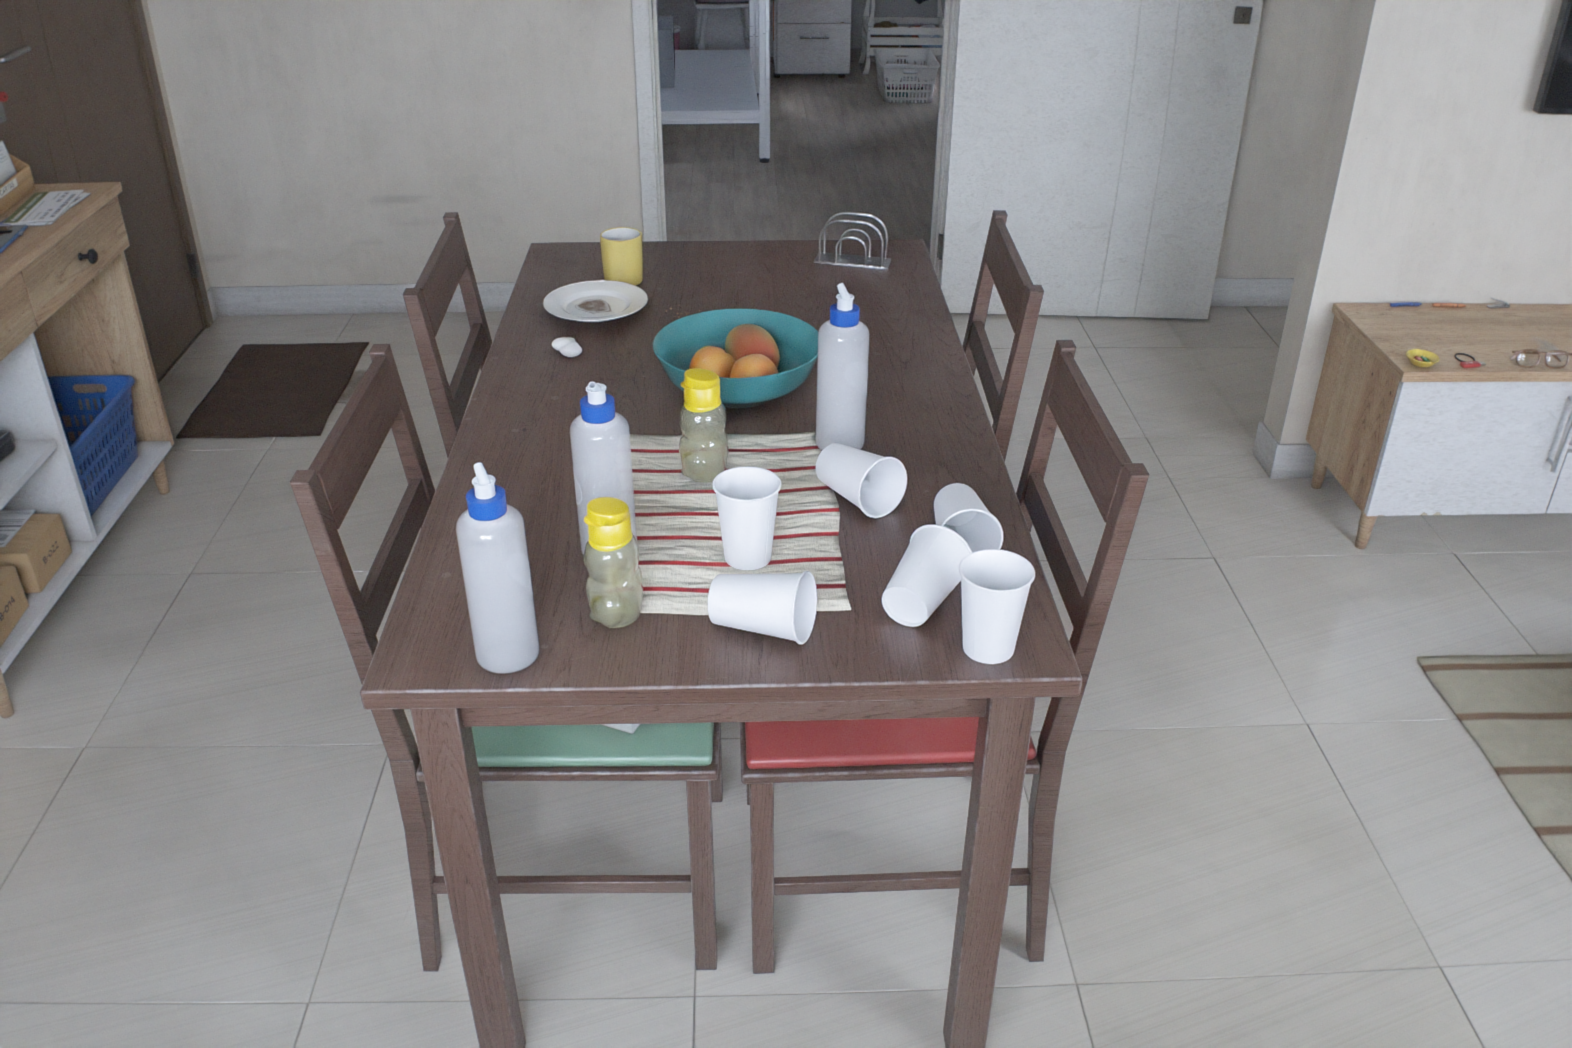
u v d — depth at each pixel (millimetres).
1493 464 2944
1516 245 3085
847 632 1550
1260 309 4384
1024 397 3792
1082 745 2510
